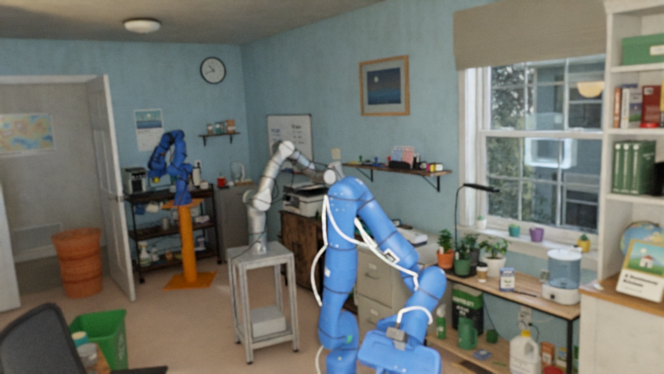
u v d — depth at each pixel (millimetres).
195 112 5560
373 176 4098
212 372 3210
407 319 1203
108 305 4433
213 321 3983
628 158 2190
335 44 4280
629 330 2119
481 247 2944
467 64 3128
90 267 4657
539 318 2981
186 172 4751
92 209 6340
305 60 4701
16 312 4383
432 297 1235
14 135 5750
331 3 3687
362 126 4128
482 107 3260
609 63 2167
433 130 3480
